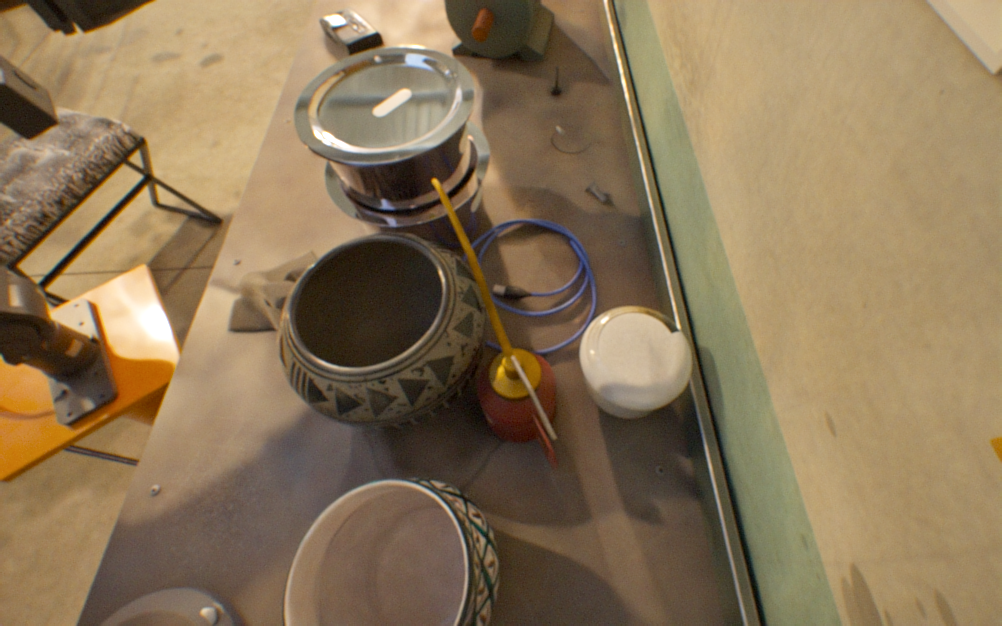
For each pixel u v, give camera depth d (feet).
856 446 0.781
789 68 0.928
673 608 1.268
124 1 1.324
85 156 4.375
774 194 1.006
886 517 0.720
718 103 1.276
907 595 0.685
